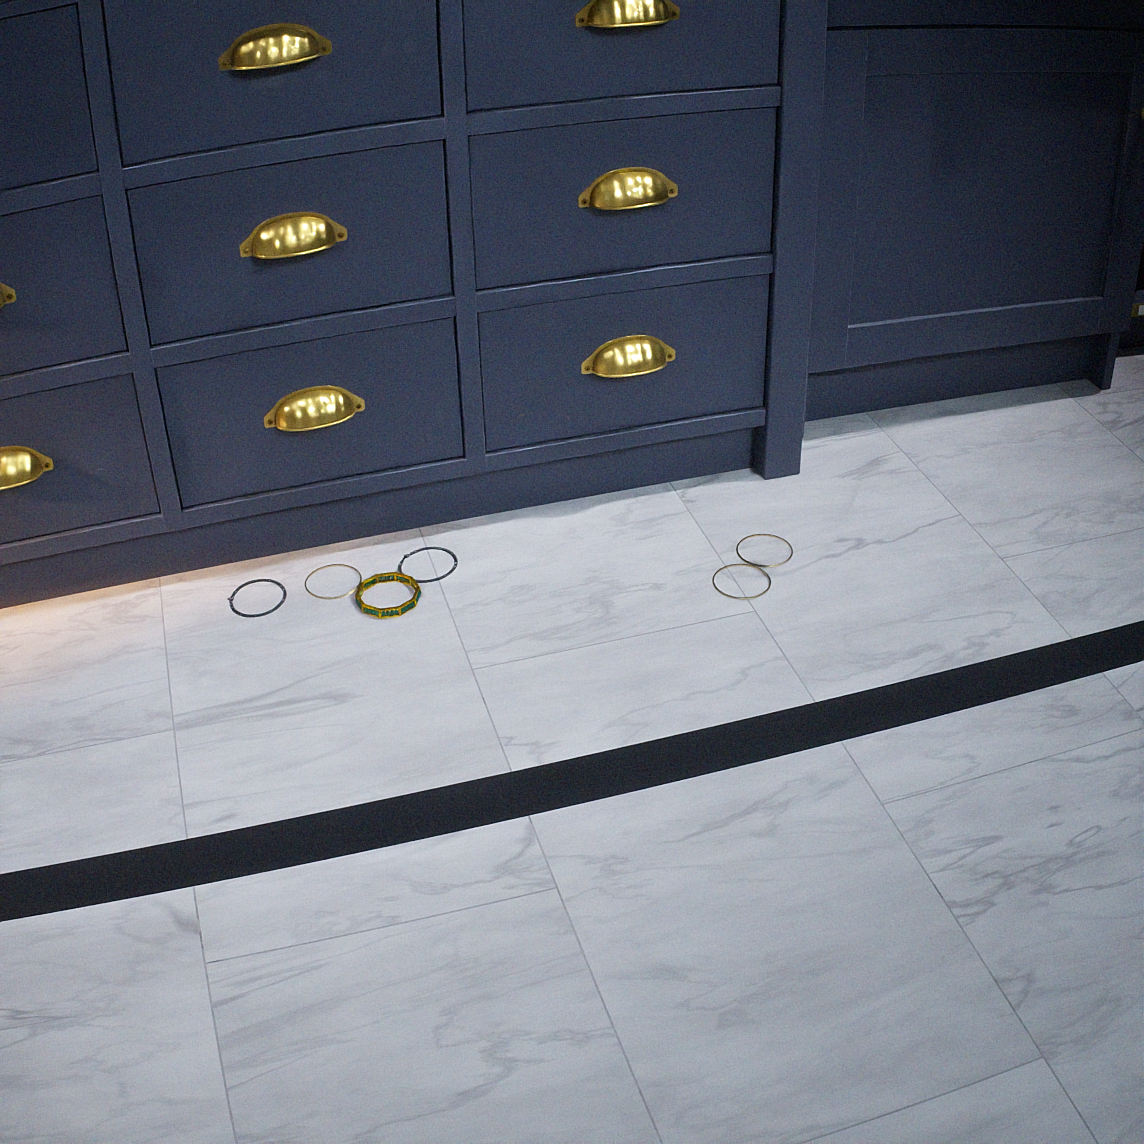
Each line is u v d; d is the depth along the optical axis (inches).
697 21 57.04
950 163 67.93
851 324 71.75
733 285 65.35
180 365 58.49
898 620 62.67
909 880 50.12
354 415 62.81
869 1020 45.01
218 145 53.49
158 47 50.19
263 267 57.27
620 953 47.50
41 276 53.89
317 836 51.80
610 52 56.70
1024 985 45.96
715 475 72.46
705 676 59.55
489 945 47.73
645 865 50.86
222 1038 43.99
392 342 61.36
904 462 73.68
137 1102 41.58
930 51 63.52
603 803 53.45
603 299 63.59
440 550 66.98
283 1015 44.93
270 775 54.42
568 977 46.63
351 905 49.07
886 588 64.62
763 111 60.54
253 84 52.50
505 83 56.07
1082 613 63.09
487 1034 44.61
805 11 57.74
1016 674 59.58
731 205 62.84
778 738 56.42
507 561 66.26
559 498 70.29
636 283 63.41
